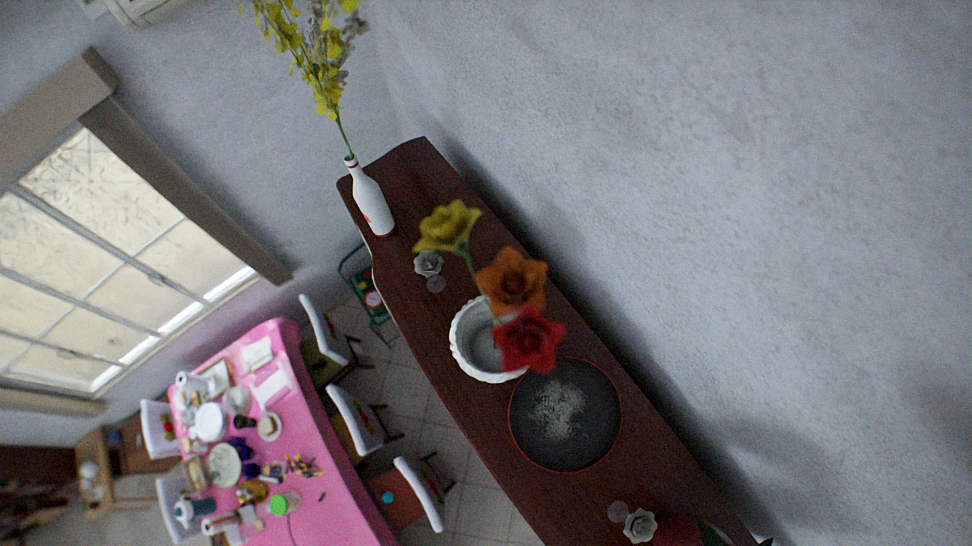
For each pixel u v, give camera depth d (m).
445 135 1.215
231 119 1.124
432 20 0.776
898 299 0.213
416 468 1.513
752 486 0.599
